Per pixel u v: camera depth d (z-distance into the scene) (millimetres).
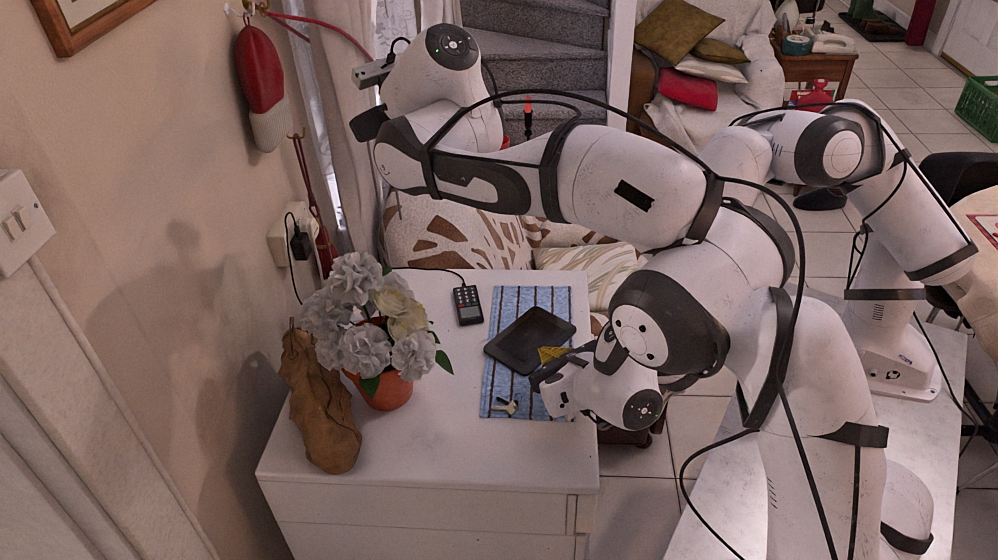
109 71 877
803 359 552
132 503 908
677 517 1966
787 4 3453
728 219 638
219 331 1183
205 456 1139
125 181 915
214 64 1152
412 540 1232
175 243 1040
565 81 3142
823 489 585
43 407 745
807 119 932
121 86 902
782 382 555
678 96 3128
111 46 880
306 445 1119
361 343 1050
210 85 1139
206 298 1137
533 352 1313
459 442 1161
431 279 1539
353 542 1254
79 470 816
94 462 831
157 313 994
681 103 3213
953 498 1074
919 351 1226
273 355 1417
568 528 1162
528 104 2823
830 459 573
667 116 3139
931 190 985
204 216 1127
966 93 3942
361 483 1121
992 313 1590
